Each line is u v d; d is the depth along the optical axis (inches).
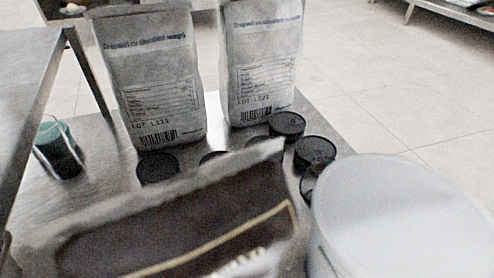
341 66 59.85
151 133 27.03
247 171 9.51
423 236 13.18
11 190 12.76
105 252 7.91
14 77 19.08
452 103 48.98
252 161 9.70
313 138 27.63
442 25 75.30
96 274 7.81
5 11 90.75
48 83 19.69
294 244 21.11
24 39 23.92
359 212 14.20
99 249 7.88
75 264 7.69
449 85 53.32
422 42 67.86
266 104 29.92
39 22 83.39
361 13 84.16
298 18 24.99
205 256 8.65
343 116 46.90
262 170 9.67
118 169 27.16
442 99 49.95
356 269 12.05
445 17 79.55
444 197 14.78
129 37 21.14
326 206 14.51
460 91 51.70
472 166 38.10
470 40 67.77
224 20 24.95
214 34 74.46
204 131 29.36
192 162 27.64
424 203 14.53
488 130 43.48
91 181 26.10
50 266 20.28
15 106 16.50
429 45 66.51
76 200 24.53
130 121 25.82
